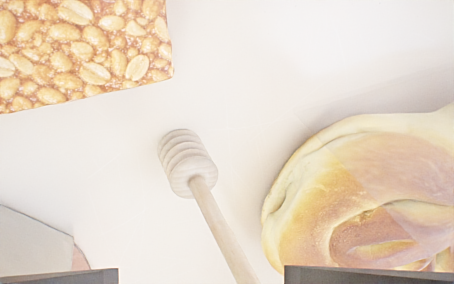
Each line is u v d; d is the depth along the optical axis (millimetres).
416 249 221
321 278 73
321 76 221
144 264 245
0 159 190
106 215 221
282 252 223
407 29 224
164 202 229
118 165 210
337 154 211
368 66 227
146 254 242
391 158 205
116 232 228
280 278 287
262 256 272
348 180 204
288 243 217
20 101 167
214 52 197
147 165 215
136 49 170
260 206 251
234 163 231
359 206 204
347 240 210
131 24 165
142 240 236
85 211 216
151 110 201
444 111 227
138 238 235
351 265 220
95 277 76
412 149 207
